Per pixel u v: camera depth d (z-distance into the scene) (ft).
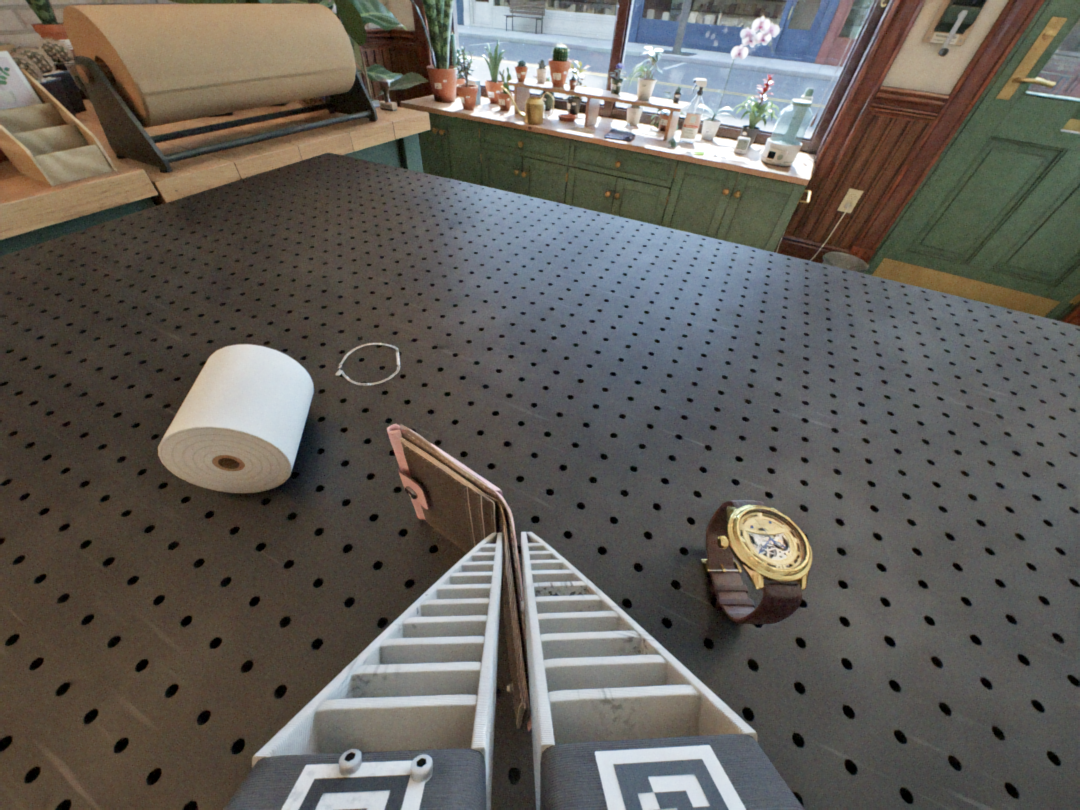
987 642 0.767
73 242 1.695
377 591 0.783
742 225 7.059
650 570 0.837
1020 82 5.249
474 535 0.730
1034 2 4.881
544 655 0.299
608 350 1.343
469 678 0.263
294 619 0.742
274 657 0.698
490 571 0.460
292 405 0.904
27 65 2.542
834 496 0.984
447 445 1.038
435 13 7.695
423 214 2.050
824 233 7.524
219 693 0.659
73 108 2.954
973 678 0.723
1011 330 1.559
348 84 2.923
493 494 0.596
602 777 0.181
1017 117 5.555
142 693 0.653
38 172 1.791
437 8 7.693
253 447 0.807
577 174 7.862
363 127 3.006
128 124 2.062
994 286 6.808
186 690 0.659
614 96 7.329
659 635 0.753
